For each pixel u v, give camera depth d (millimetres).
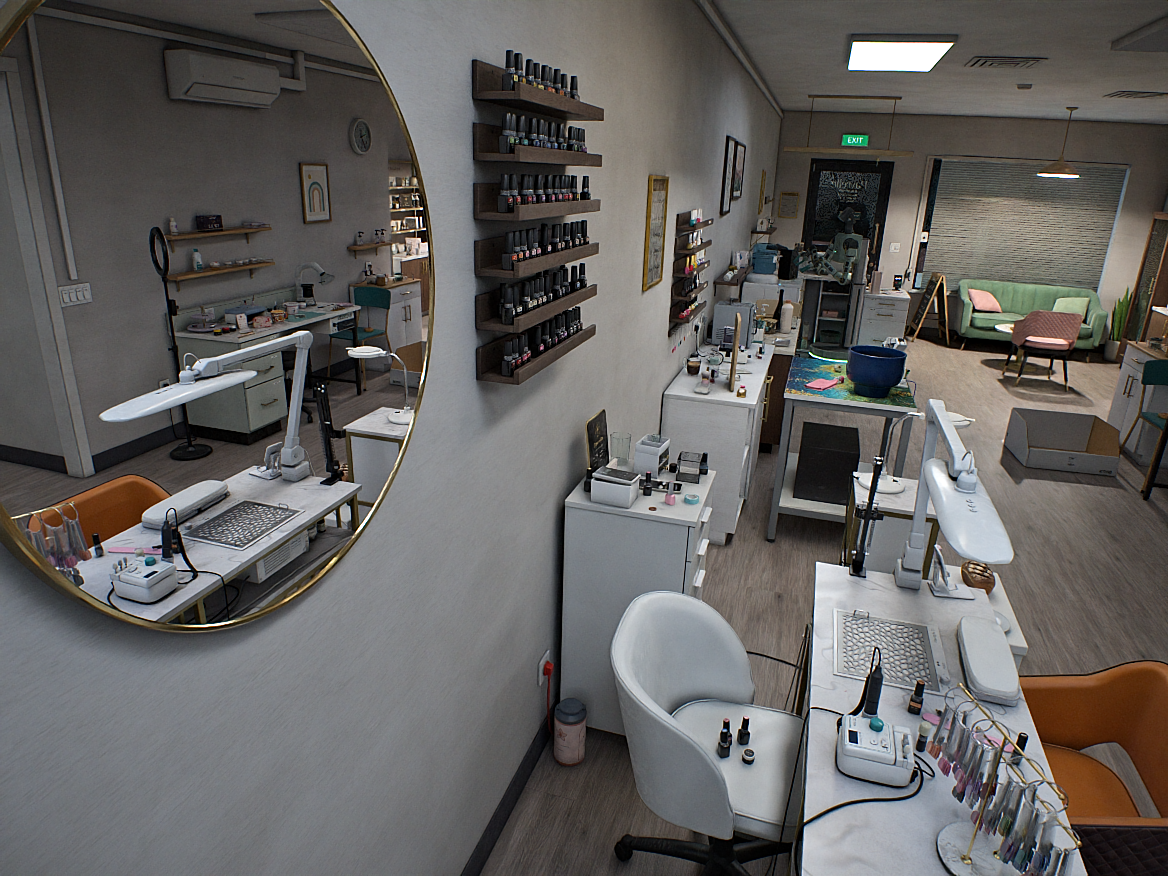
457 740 1761
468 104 1391
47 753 721
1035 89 6119
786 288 7104
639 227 2823
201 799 944
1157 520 4389
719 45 4047
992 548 1311
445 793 1732
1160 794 1628
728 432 3712
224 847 998
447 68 1298
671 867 2070
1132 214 8472
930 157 8916
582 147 1829
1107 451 5195
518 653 2115
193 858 941
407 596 1424
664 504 2247
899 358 3541
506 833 2161
